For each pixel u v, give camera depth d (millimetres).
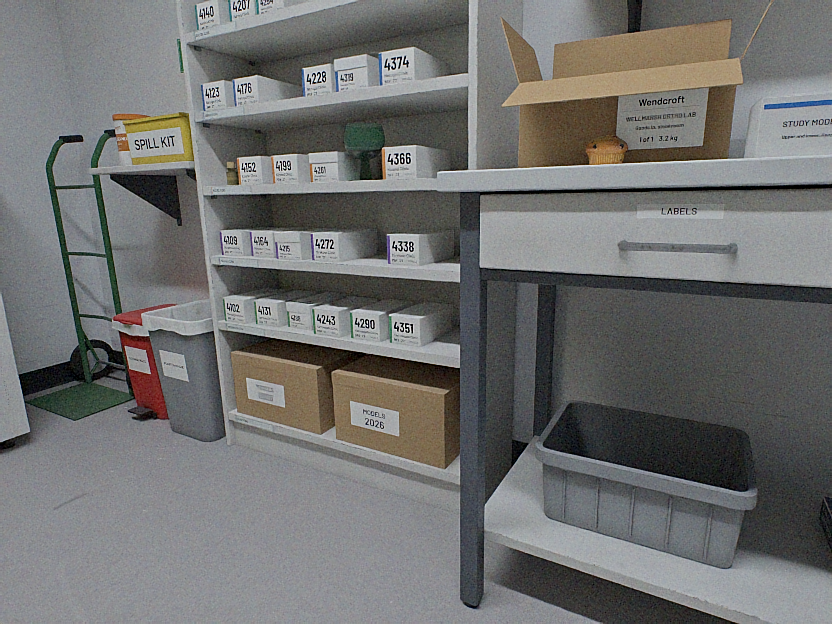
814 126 656
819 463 1202
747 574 929
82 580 1178
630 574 935
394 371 1504
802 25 1054
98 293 2550
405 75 1208
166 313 1909
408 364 1564
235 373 1732
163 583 1164
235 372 1731
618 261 771
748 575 927
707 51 1054
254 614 1073
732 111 832
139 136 1738
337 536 1313
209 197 1625
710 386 1283
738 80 732
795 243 659
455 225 1513
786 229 661
